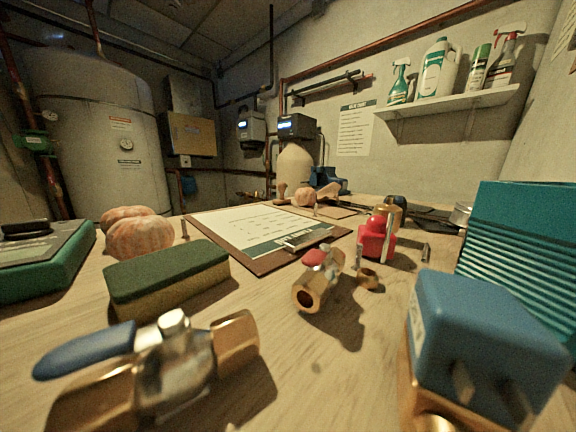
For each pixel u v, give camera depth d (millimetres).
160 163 1755
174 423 90
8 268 155
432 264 245
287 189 1482
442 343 69
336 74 1388
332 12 1324
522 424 55
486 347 63
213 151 2325
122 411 75
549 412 99
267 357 121
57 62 1174
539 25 775
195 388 89
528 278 124
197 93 2164
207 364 94
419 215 437
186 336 91
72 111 1255
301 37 1528
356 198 735
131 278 148
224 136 2670
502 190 132
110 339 77
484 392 67
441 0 950
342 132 1440
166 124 1991
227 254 194
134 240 205
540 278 120
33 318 146
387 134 1231
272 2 1502
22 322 142
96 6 1607
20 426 88
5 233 202
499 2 832
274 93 1850
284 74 1720
